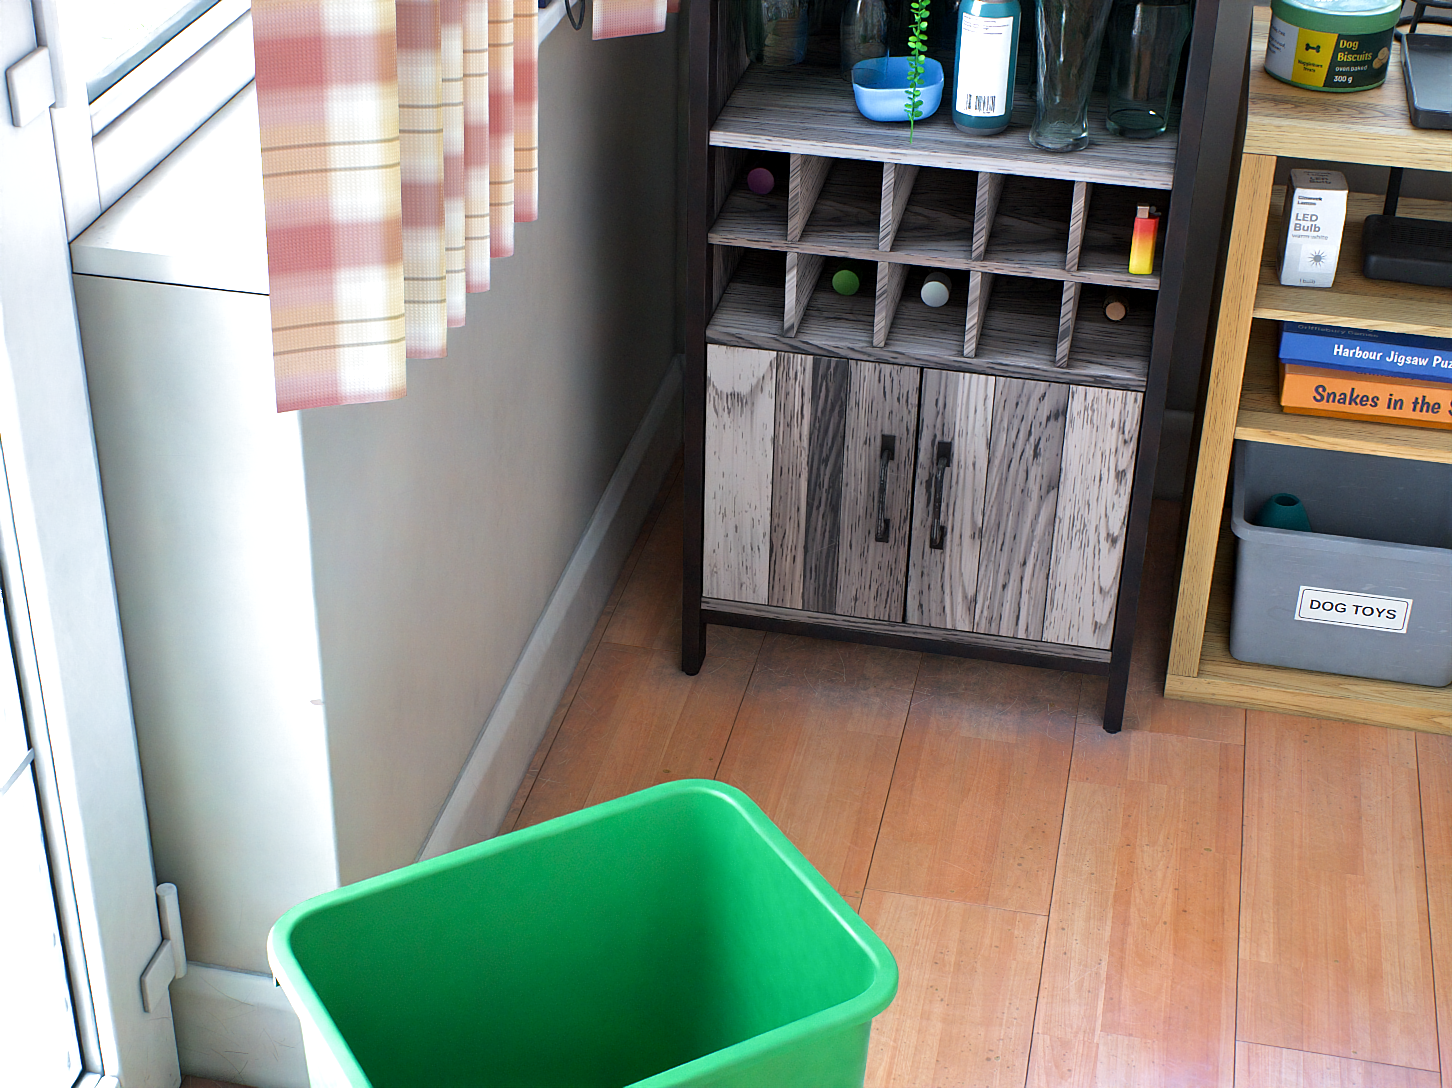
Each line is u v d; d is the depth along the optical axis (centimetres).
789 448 265.3
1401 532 302.3
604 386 288.7
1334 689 278.5
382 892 172.8
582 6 239.1
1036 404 255.8
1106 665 271.2
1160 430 254.0
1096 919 247.1
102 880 197.2
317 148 161.1
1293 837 259.7
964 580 269.4
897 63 254.7
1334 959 242.4
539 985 184.9
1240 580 277.1
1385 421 263.6
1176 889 251.6
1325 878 253.7
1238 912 248.5
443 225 173.2
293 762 203.5
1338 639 278.2
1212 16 229.6
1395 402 261.7
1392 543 269.1
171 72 197.2
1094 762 271.0
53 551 180.3
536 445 259.3
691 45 242.6
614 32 242.4
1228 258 251.9
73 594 184.7
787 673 285.5
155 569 195.7
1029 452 259.1
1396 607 273.9
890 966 166.1
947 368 255.9
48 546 179.4
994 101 245.1
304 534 190.5
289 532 190.8
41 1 166.0
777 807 262.6
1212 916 247.9
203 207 187.7
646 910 187.3
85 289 182.8
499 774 255.1
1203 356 296.6
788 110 253.1
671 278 320.6
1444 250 262.0
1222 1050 230.4
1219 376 259.2
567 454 274.1
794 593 275.3
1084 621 268.8
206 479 189.8
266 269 178.6
